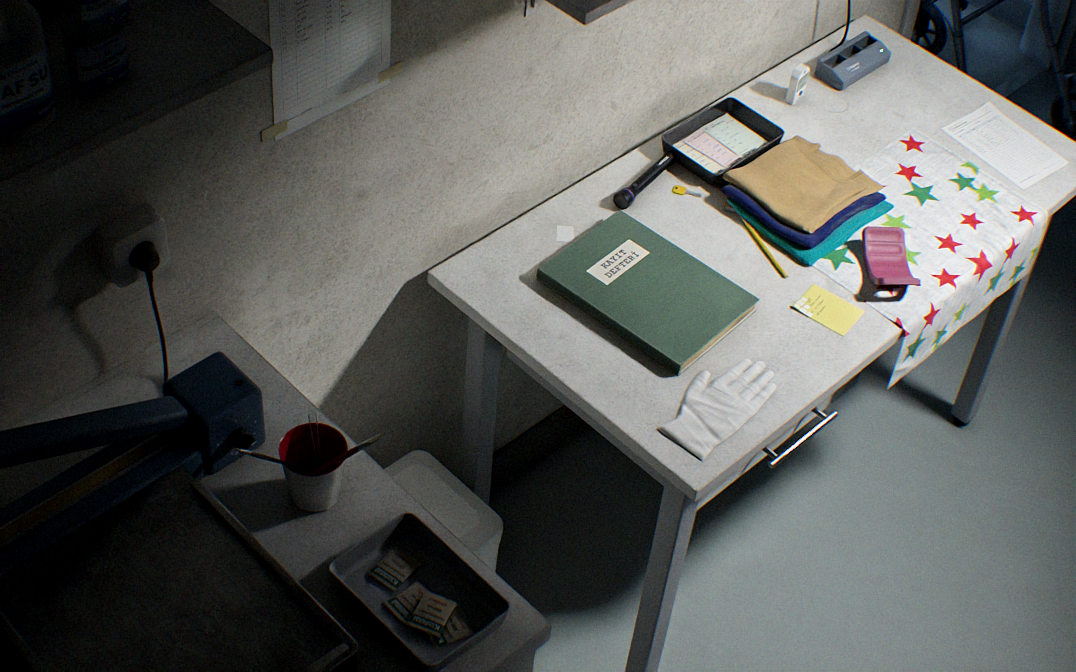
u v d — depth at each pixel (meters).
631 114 2.846
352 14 2.180
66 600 1.870
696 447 2.372
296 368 2.559
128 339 2.230
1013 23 4.559
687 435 2.386
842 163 2.858
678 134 2.881
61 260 2.049
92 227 2.057
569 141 2.752
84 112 1.692
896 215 2.776
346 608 1.970
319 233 2.405
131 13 1.826
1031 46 4.434
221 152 2.153
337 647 1.826
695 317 2.539
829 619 3.060
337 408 2.708
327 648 1.843
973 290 2.721
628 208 2.757
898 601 3.094
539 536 3.179
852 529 3.220
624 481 3.289
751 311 2.585
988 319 3.221
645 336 2.504
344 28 2.185
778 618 3.058
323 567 2.013
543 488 3.267
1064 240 3.891
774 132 2.895
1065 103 4.078
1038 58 4.434
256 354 2.270
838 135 2.932
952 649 3.015
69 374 2.182
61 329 2.121
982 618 3.069
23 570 1.897
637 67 2.772
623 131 2.859
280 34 2.102
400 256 2.589
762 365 2.500
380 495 2.100
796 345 2.539
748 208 2.730
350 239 2.468
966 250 2.718
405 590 1.985
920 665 2.987
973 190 2.836
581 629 3.025
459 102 2.468
